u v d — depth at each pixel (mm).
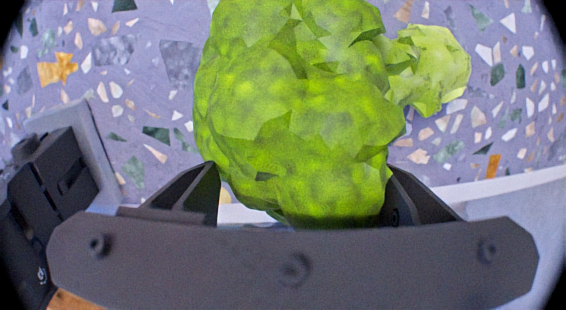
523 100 202
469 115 218
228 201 277
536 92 195
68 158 209
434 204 92
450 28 178
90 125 225
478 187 267
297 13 89
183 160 253
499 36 173
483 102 210
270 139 86
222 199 276
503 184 265
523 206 745
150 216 55
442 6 169
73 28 178
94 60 198
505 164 246
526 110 208
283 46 88
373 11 87
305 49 92
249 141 86
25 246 124
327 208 87
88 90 213
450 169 251
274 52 84
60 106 213
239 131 86
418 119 224
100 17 176
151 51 197
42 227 161
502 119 217
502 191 271
